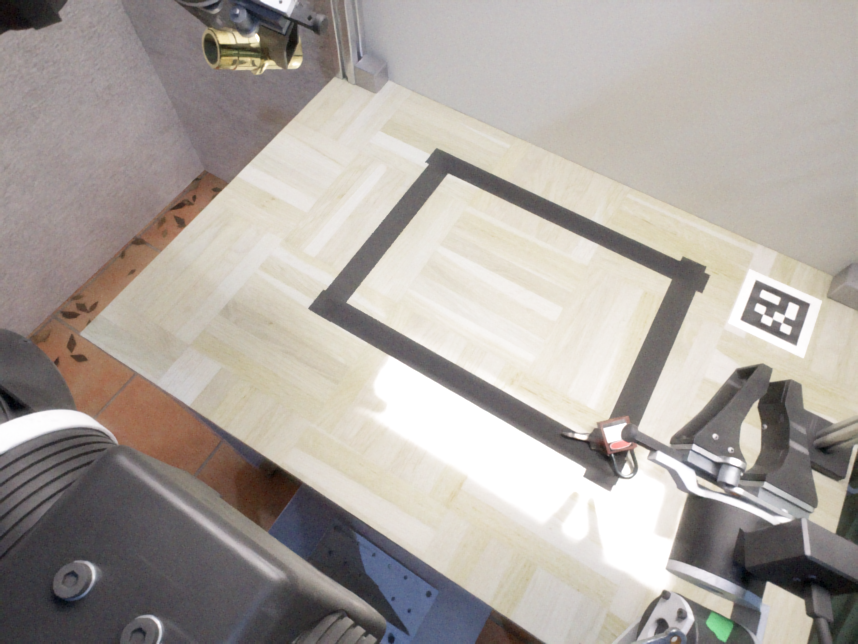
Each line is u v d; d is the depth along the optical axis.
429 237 0.780
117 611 0.183
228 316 0.721
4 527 0.213
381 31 0.847
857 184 0.646
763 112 0.639
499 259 0.765
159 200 1.760
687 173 0.754
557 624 0.569
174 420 1.482
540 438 0.654
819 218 0.704
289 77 1.216
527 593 0.581
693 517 0.374
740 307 0.735
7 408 0.265
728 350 0.707
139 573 0.188
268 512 1.381
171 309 0.725
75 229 1.548
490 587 0.583
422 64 0.854
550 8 0.677
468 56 0.796
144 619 0.178
